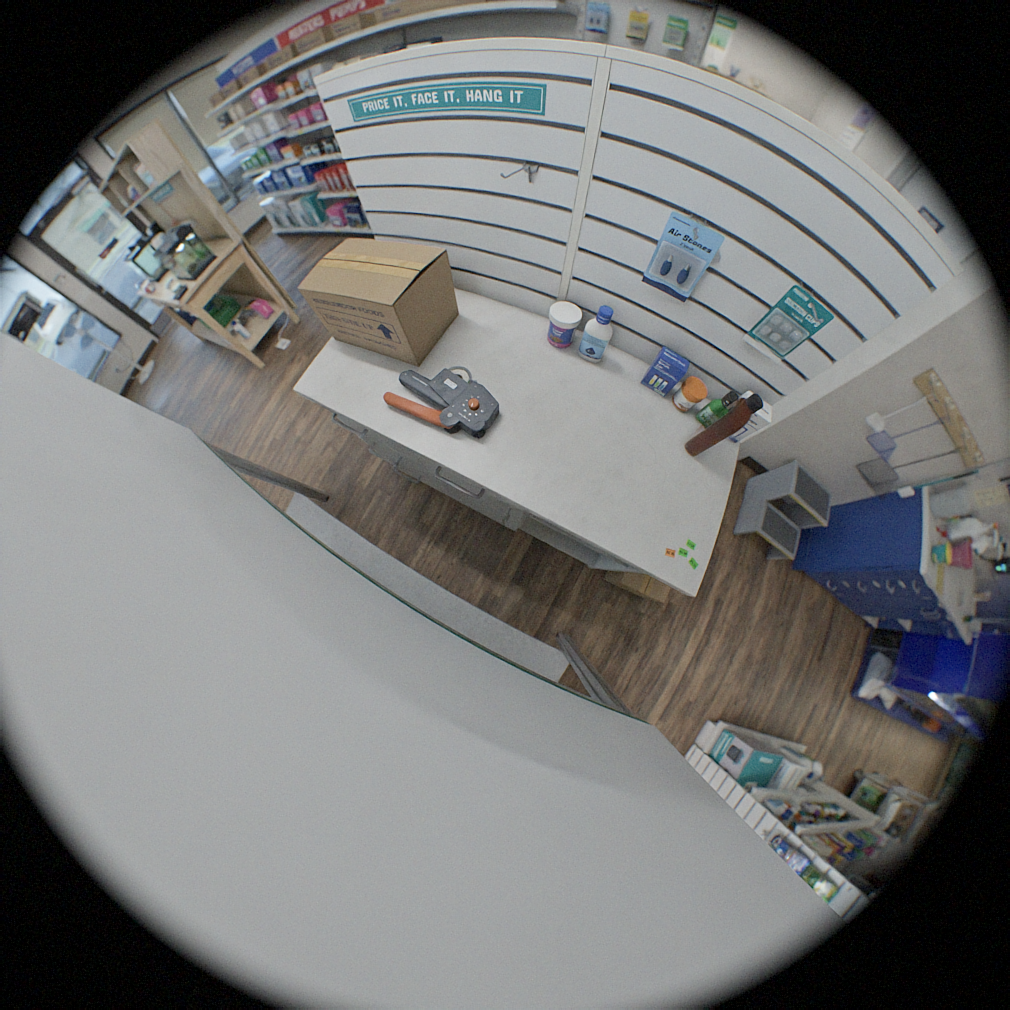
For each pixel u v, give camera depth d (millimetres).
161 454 364
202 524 298
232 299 1589
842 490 1031
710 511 564
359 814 107
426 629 485
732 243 275
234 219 2025
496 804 162
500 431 616
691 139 169
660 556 552
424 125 273
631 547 559
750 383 489
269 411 1692
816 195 128
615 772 263
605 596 1391
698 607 1349
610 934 58
